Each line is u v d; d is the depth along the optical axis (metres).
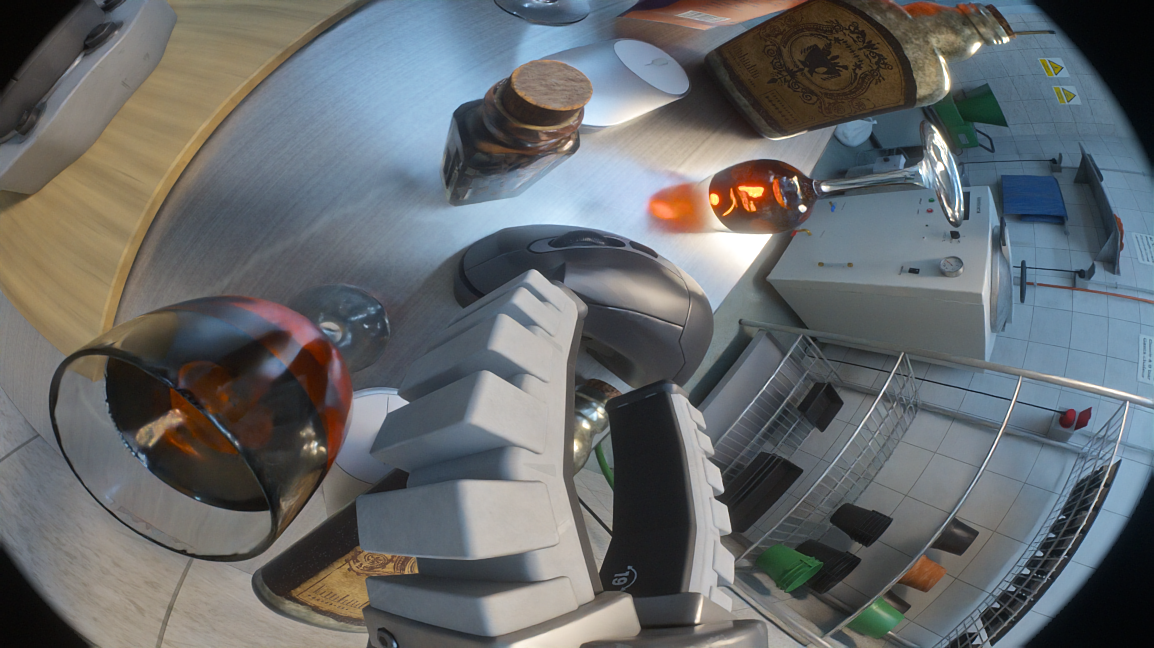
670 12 0.132
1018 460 0.450
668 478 0.075
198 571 0.130
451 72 0.136
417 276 0.152
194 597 0.099
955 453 0.682
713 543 0.059
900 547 0.600
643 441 0.089
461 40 0.132
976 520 0.448
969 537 0.370
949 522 0.418
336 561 0.088
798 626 0.384
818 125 0.155
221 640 0.073
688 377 0.137
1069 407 0.351
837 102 0.128
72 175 0.062
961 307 0.616
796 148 0.212
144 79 0.064
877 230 0.928
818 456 1.124
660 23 0.162
